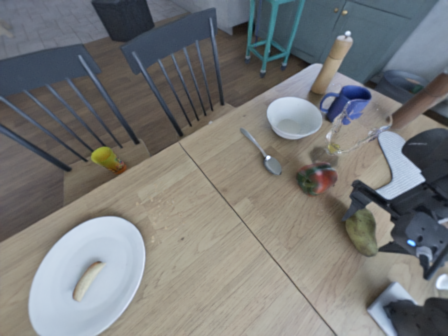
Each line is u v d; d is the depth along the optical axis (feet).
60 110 5.442
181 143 1.620
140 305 1.002
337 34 4.903
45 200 3.892
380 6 3.958
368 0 4.054
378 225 1.215
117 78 6.296
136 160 2.639
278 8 5.817
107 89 5.967
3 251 1.160
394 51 4.874
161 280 1.064
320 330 0.936
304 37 5.680
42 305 0.968
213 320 0.963
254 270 1.084
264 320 0.961
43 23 8.901
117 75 6.395
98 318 0.940
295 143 1.601
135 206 1.310
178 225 1.233
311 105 1.587
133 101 5.620
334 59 1.632
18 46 7.657
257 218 1.251
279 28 6.183
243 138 1.641
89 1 10.487
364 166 1.464
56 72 1.828
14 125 5.128
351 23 4.547
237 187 1.379
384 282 1.043
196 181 1.412
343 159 1.503
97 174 2.521
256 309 0.986
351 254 1.123
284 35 6.157
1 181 4.158
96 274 1.047
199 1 8.039
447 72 1.246
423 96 1.384
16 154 4.572
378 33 4.251
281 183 1.392
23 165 4.388
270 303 0.999
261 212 1.273
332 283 1.044
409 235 0.662
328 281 1.050
